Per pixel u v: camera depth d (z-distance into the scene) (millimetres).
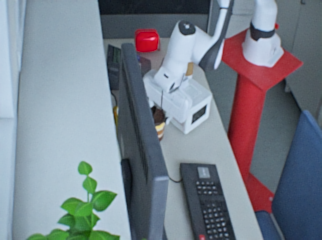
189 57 1731
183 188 1745
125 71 1504
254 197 2812
